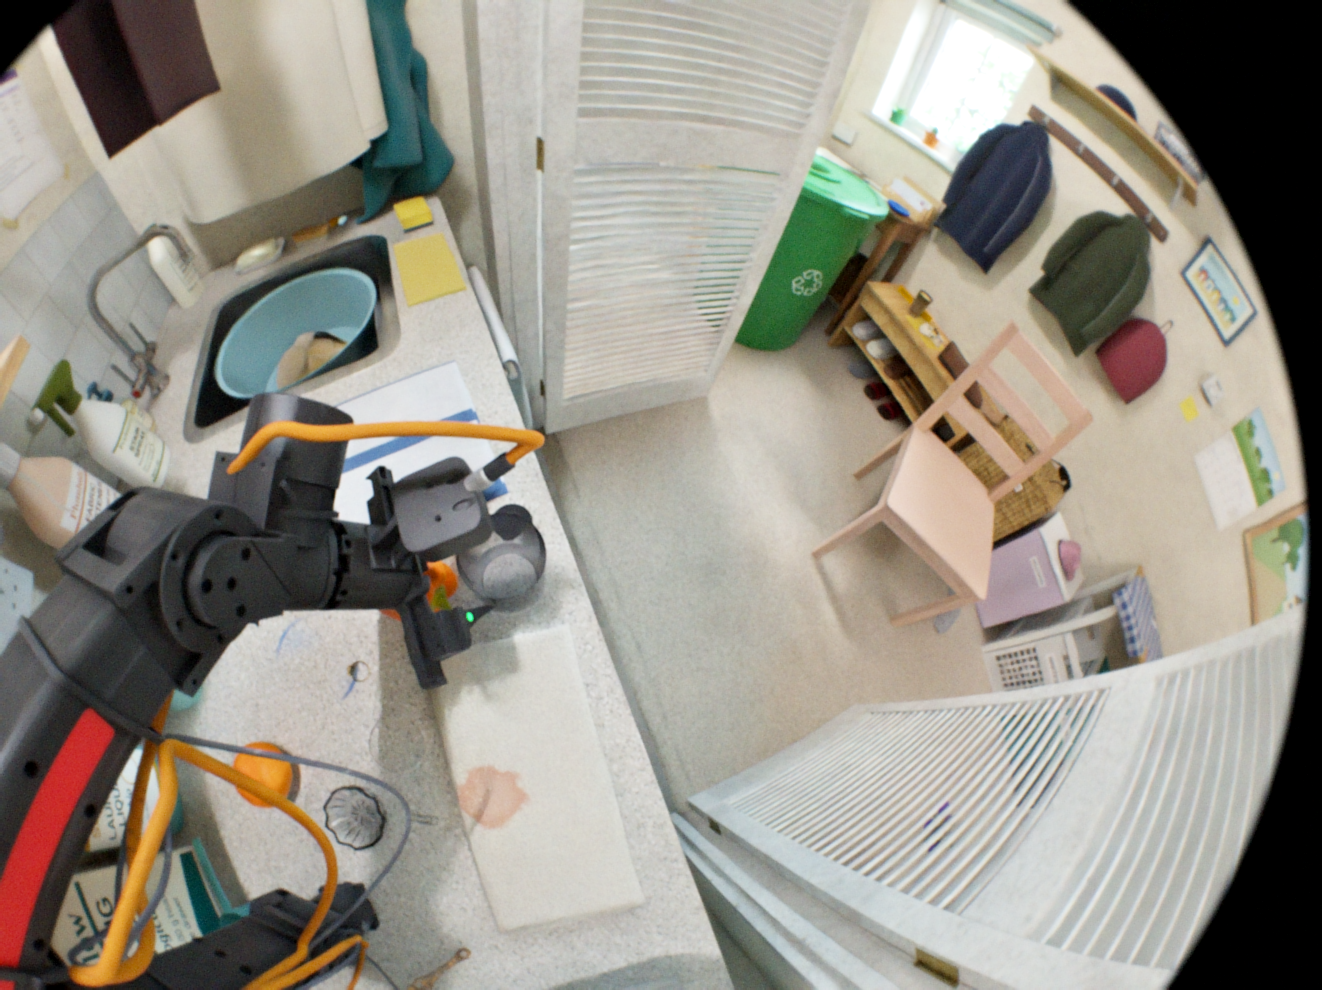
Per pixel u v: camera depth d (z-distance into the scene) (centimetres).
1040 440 79.3
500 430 19.2
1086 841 16.3
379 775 36.1
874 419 168.8
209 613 11.9
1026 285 85.3
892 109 90.6
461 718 37.7
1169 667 19.5
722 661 129.7
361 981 27.3
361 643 40.4
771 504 149.4
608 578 137.5
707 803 103.6
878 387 175.0
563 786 35.9
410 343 54.0
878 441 164.4
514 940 30.9
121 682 8.5
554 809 35.2
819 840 109.1
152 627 10.3
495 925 31.5
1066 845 18.6
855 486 154.9
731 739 121.4
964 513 101.7
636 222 80.7
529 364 121.7
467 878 33.1
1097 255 43.9
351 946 23.0
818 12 27.8
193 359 54.0
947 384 124.3
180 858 27.1
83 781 6.2
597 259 89.4
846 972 27.8
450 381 50.8
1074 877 14.4
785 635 133.1
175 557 10.9
